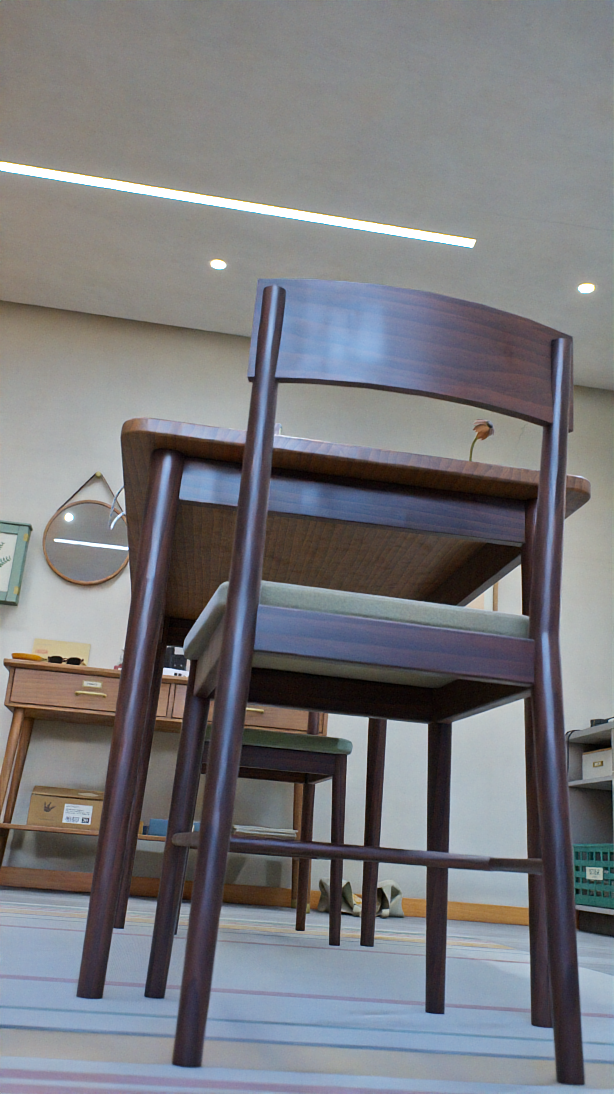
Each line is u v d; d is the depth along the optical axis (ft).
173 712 12.004
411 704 4.555
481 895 13.195
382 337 3.553
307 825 8.687
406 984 5.208
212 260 13.164
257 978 4.939
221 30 9.495
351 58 9.697
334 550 5.902
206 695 4.291
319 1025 3.677
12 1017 3.330
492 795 13.622
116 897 4.007
